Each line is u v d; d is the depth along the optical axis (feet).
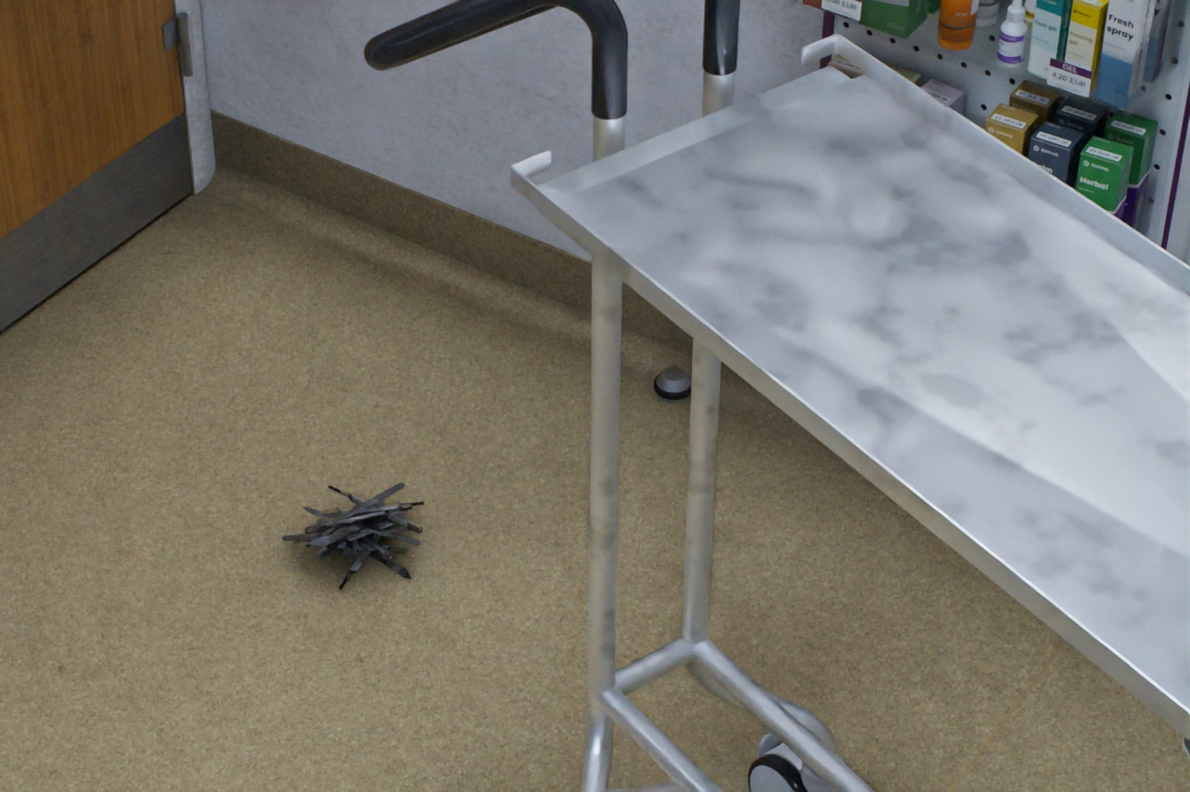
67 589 10.149
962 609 10.100
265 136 11.867
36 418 10.917
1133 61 8.422
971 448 6.203
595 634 8.343
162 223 11.957
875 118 7.251
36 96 10.950
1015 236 6.841
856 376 6.402
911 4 8.779
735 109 7.280
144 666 9.839
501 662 9.868
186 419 10.919
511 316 11.454
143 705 9.688
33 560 10.270
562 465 10.717
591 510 8.040
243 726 9.612
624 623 10.030
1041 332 6.538
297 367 11.182
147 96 11.571
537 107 10.838
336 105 11.513
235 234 11.898
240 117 11.914
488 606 10.094
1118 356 6.468
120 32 11.257
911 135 7.190
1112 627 5.753
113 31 11.216
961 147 7.148
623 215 6.899
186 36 11.570
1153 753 9.543
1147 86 8.862
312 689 9.756
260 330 11.371
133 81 11.451
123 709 9.672
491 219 11.351
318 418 10.930
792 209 6.925
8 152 10.930
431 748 9.537
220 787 9.388
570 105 10.728
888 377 6.400
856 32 9.422
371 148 11.536
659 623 10.031
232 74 11.787
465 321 11.429
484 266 11.516
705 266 6.734
